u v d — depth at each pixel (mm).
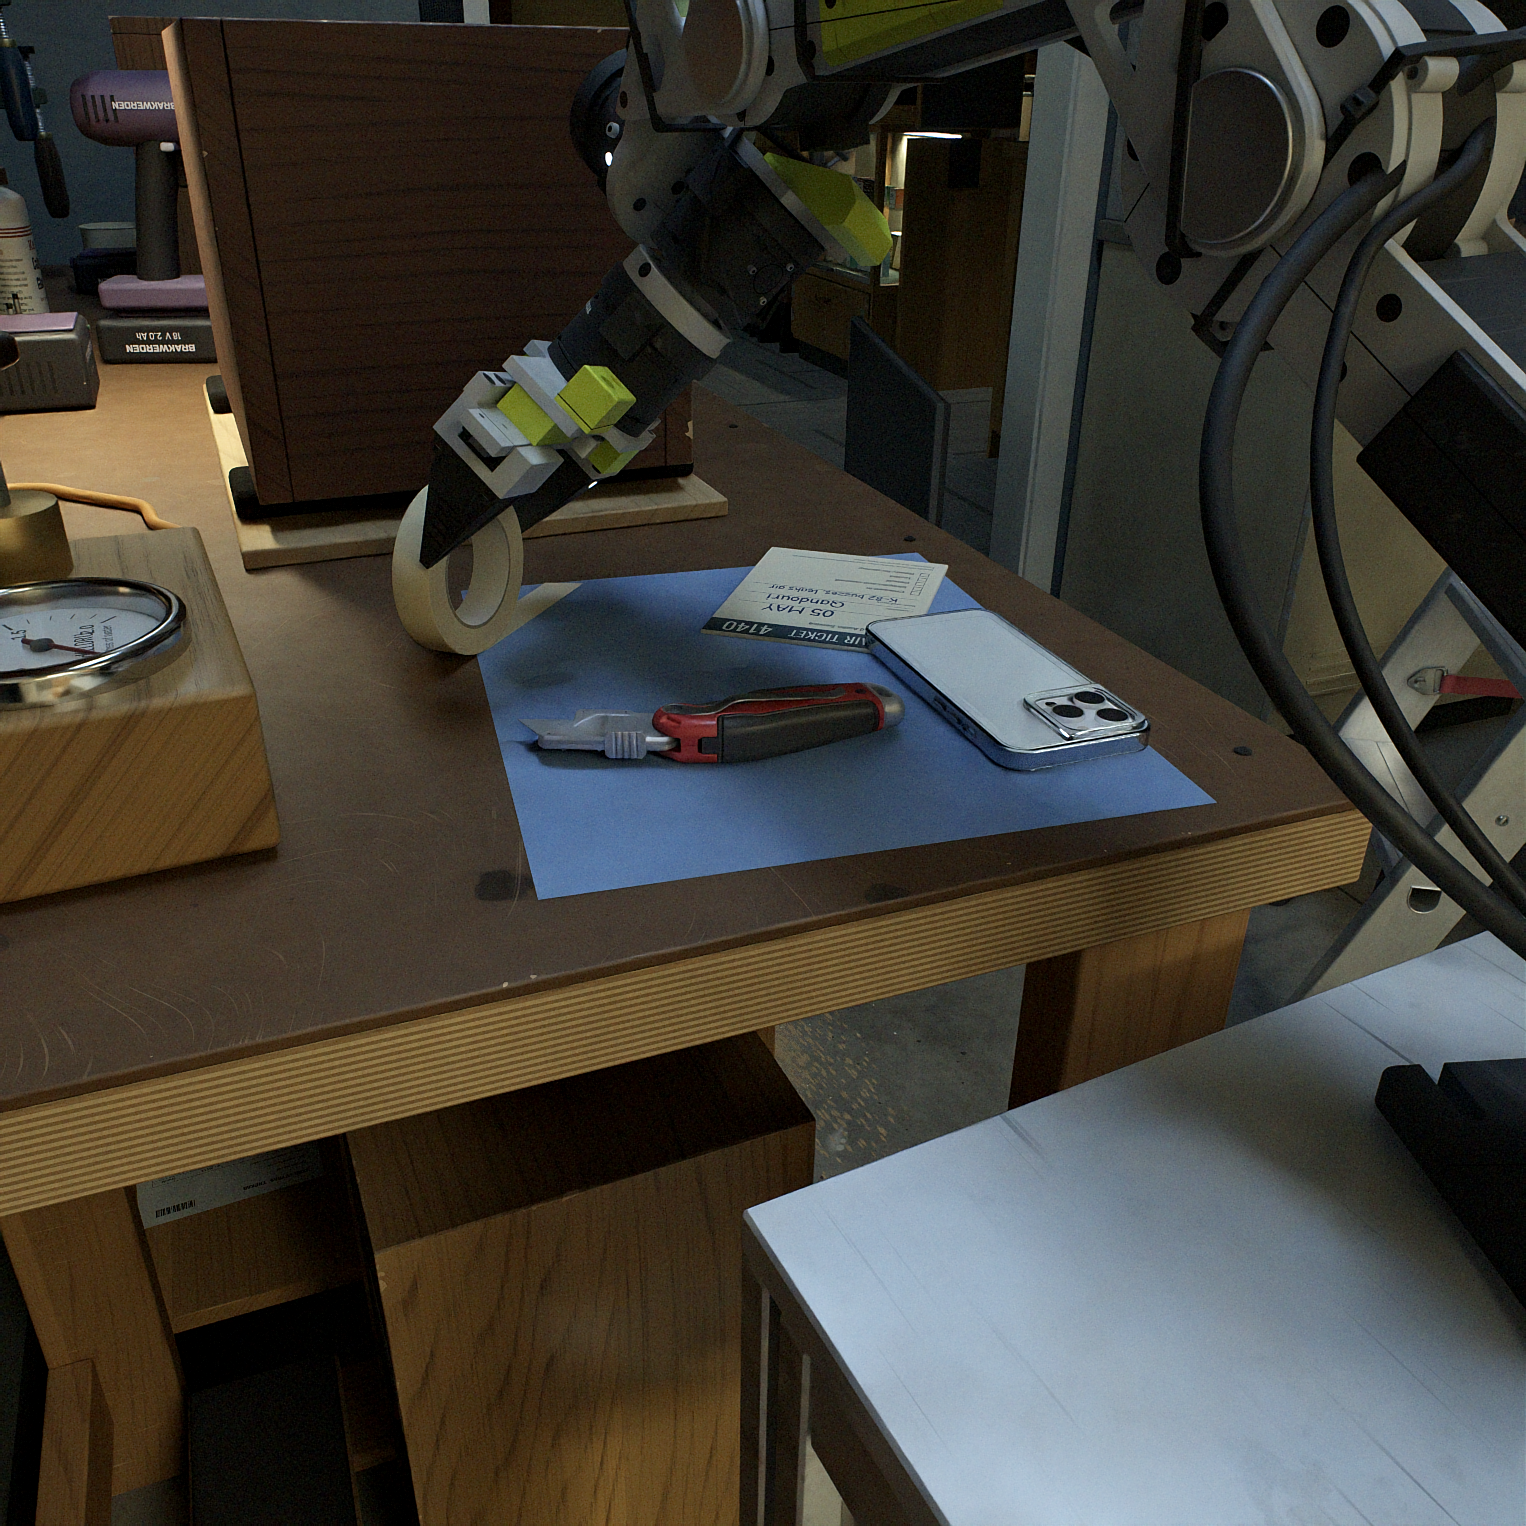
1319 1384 329
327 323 746
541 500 678
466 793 534
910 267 4958
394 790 535
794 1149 767
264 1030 402
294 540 776
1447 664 1800
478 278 767
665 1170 731
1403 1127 403
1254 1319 345
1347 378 338
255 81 683
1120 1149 399
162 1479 1176
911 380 2448
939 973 493
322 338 748
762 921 456
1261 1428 318
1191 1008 591
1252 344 303
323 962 432
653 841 502
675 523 853
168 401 1139
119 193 1903
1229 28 332
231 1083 400
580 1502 826
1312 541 2140
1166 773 556
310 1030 403
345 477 786
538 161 753
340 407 768
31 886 452
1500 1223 362
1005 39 454
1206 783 549
